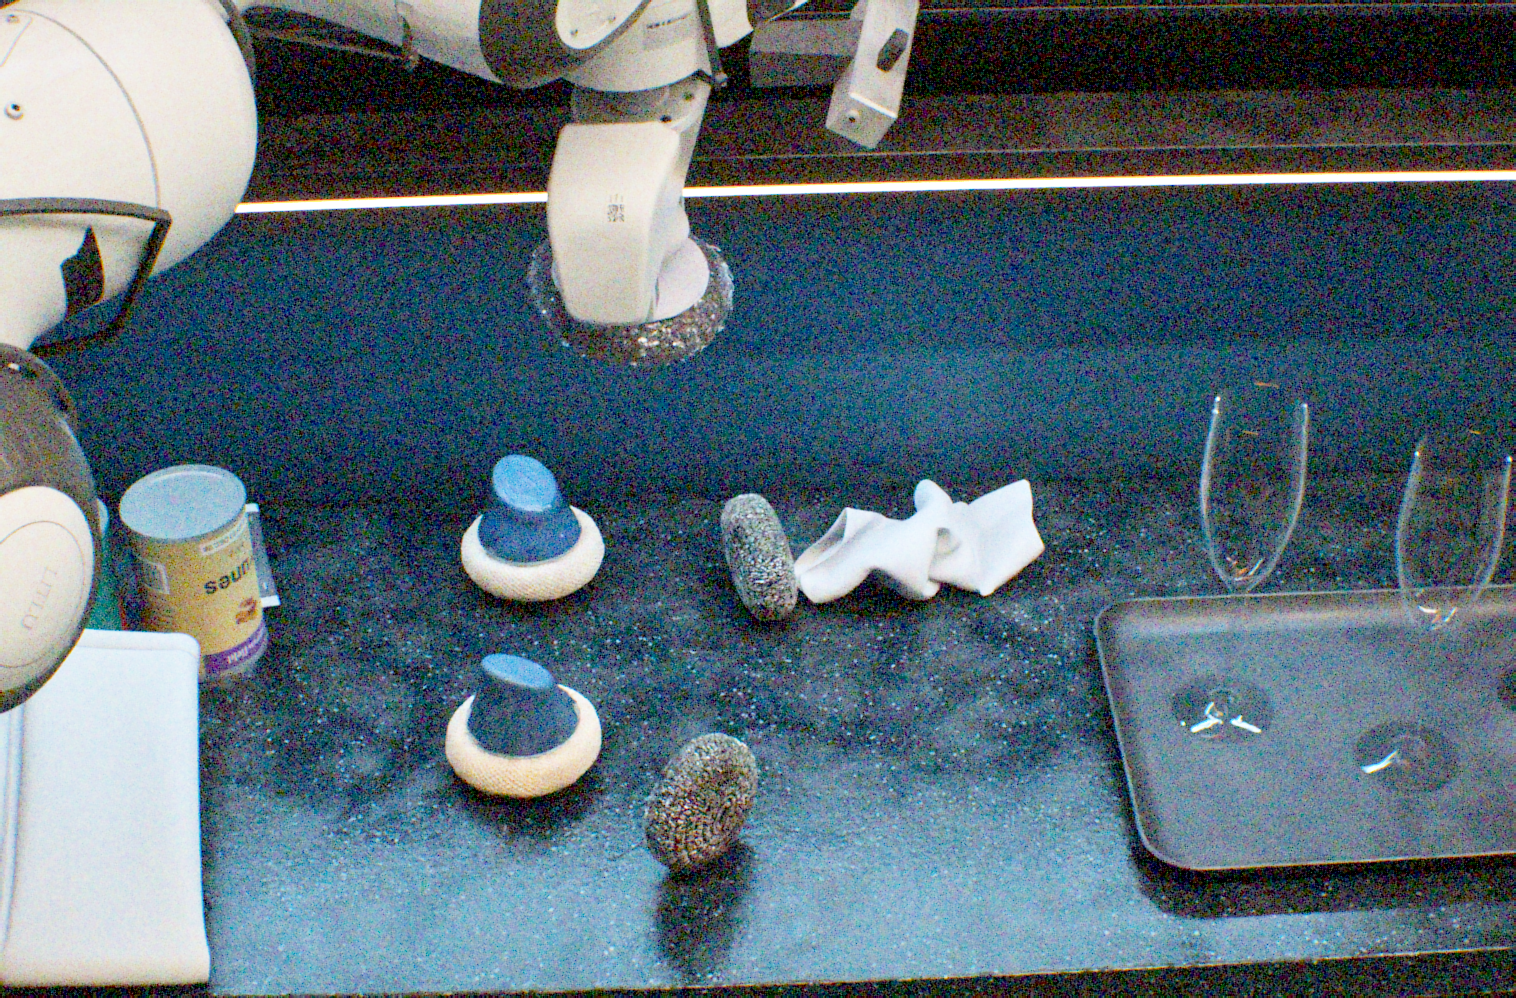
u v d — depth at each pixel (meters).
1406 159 1.421
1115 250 1.604
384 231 1.577
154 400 1.644
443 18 1.046
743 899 1.390
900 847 1.422
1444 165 1.424
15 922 1.313
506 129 1.438
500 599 1.608
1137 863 1.408
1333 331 1.645
